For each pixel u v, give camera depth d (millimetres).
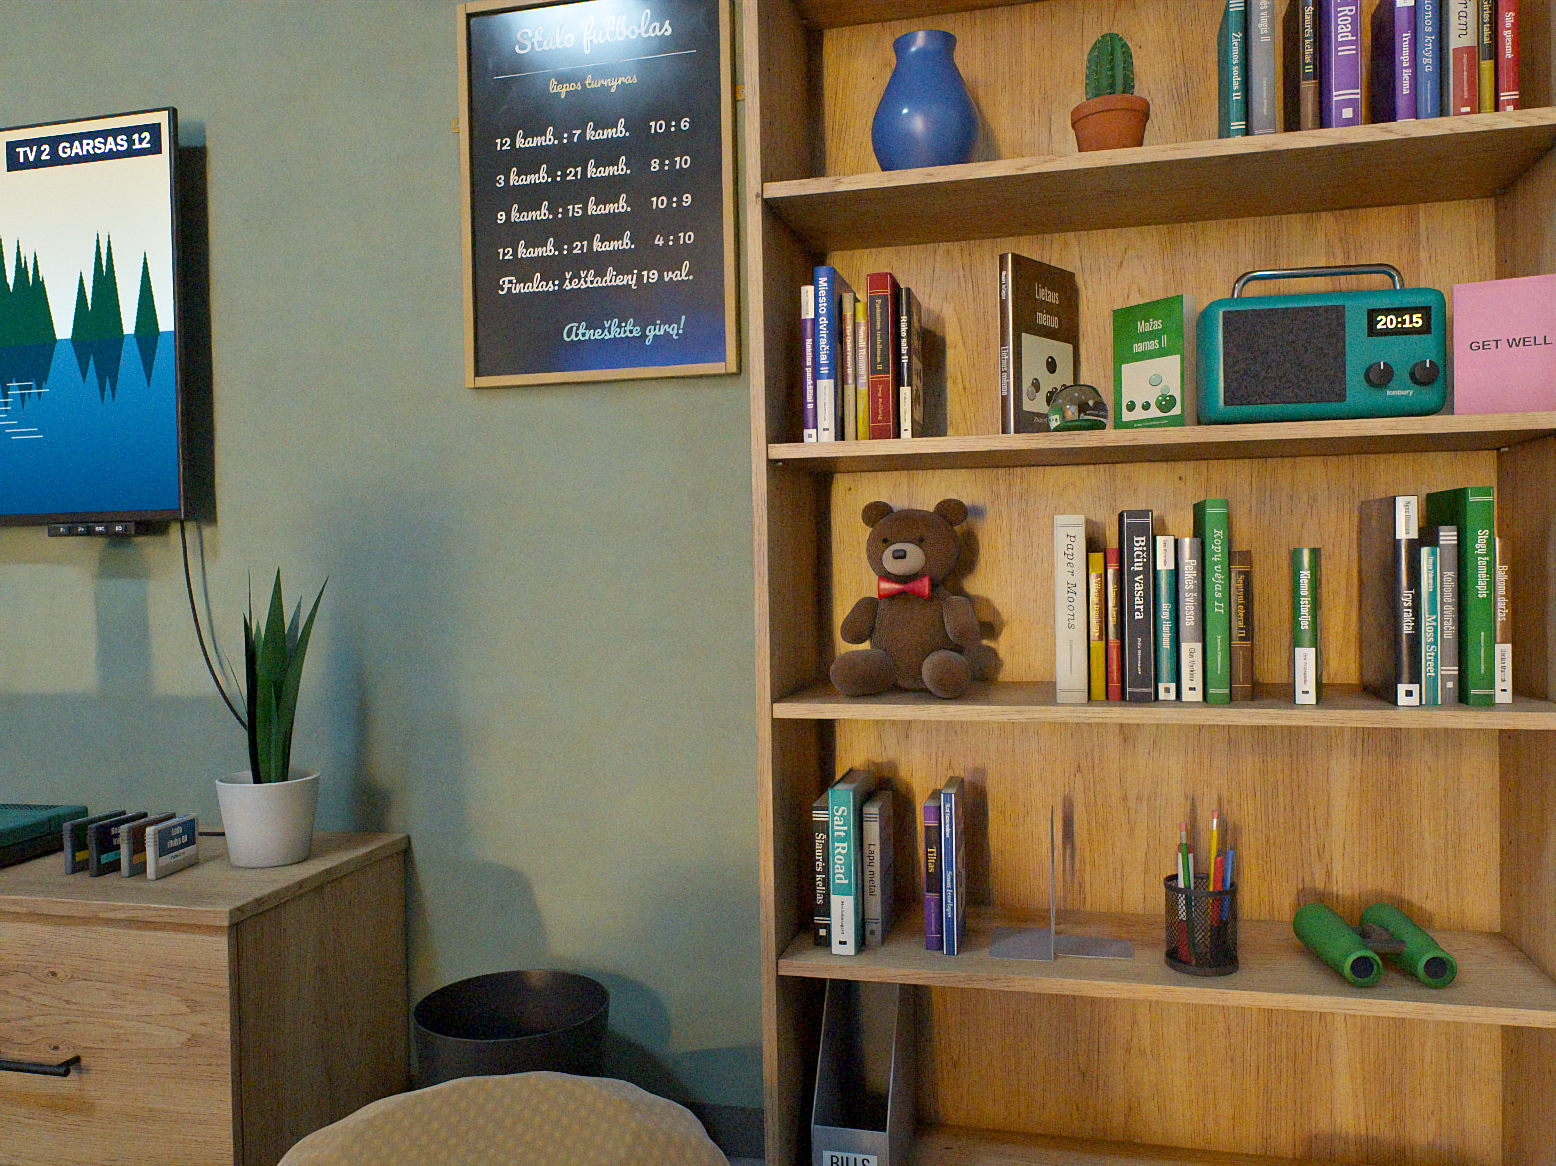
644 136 1775
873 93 1683
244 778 1781
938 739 1681
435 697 1895
